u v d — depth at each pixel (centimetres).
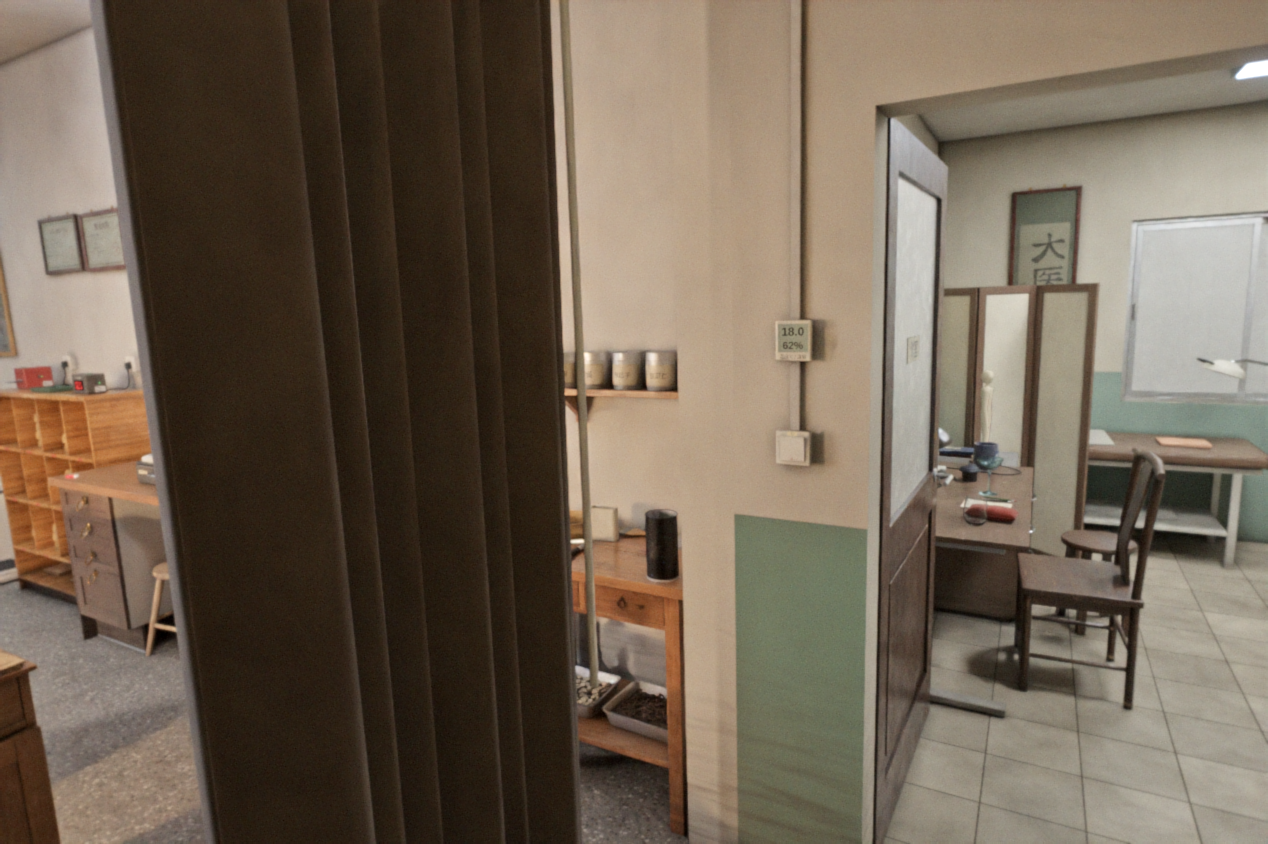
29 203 458.9
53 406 428.3
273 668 60.4
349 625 62.4
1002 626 368.8
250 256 55.9
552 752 96.5
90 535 369.5
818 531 187.7
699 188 189.4
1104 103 433.9
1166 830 227.0
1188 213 465.6
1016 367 451.3
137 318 51.5
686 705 215.9
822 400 182.2
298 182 56.4
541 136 84.4
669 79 240.9
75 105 416.3
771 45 175.0
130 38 52.4
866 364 175.6
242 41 53.9
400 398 68.3
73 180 429.5
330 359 63.5
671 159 244.9
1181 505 490.8
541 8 89.8
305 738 61.9
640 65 245.1
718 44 181.2
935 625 372.5
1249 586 406.6
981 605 376.1
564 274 272.6
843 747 193.4
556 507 91.3
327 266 62.1
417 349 76.2
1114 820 232.1
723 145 184.5
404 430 68.7
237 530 58.3
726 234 187.7
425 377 76.4
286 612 60.1
